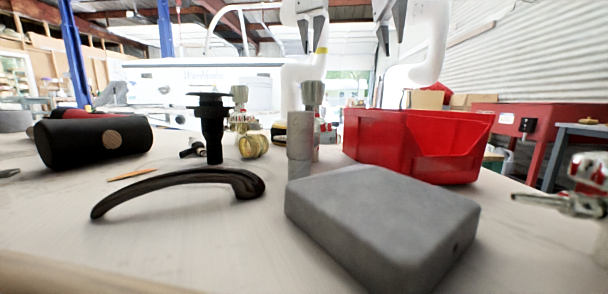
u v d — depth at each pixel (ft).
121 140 0.830
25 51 19.454
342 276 0.309
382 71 23.534
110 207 0.442
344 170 0.468
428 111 0.870
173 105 5.939
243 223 0.437
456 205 0.366
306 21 1.605
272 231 0.412
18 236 0.382
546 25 6.076
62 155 0.688
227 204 0.516
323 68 2.317
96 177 0.673
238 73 6.333
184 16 24.059
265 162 0.876
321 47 2.269
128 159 0.878
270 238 0.391
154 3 21.505
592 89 4.967
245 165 0.830
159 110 5.158
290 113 0.592
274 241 0.383
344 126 1.000
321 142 0.867
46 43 20.837
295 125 0.589
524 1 6.633
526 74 6.655
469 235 0.365
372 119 0.758
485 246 0.381
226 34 29.166
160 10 16.001
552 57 5.882
